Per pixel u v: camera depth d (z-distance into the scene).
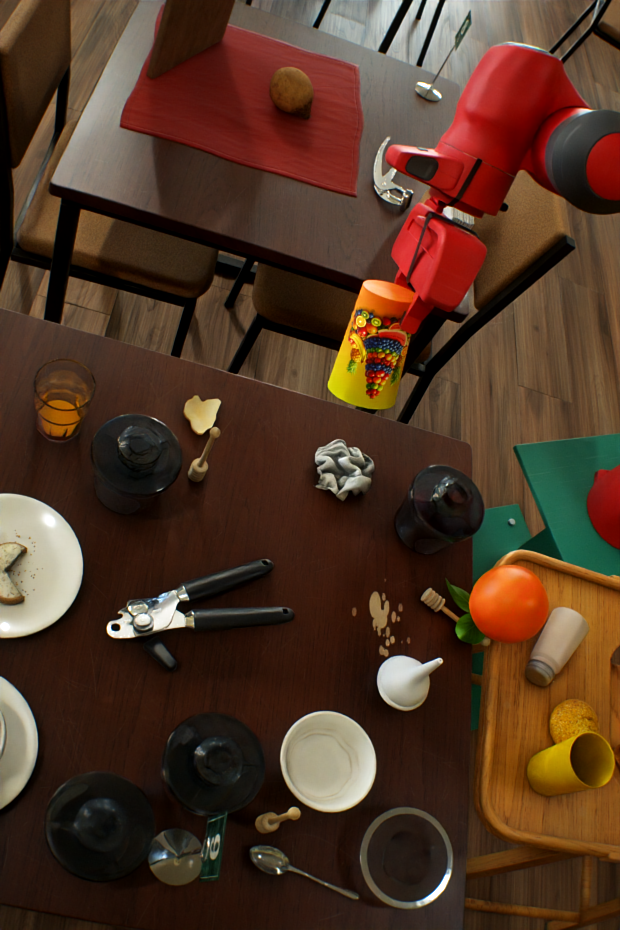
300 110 1.428
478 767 0.995
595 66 3.737
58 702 0.844
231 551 1.001
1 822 0.764
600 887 1.726
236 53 1.503
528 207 1.514
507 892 1.654
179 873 0.793
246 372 2.090
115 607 0.917
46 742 0.820
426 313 0.862
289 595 0.999
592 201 0.749
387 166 1.478
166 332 2.066
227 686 0.917
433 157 0.806
